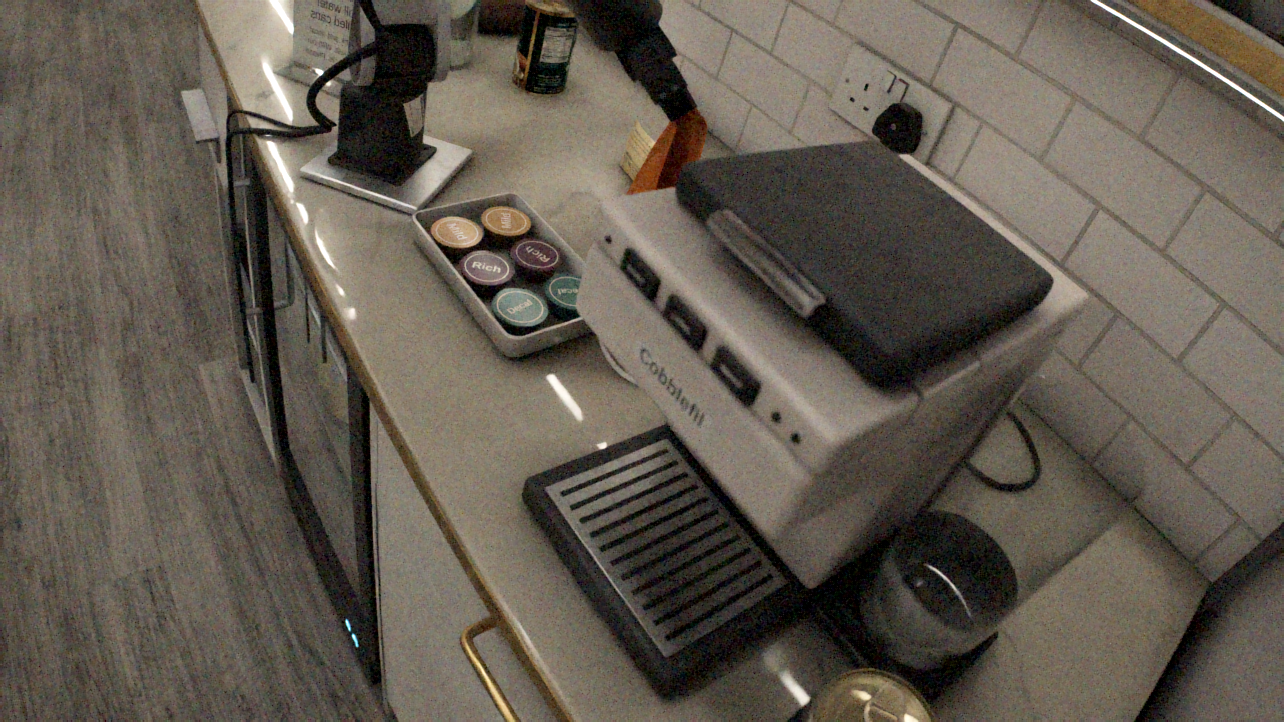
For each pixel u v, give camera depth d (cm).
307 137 79.7
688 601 46.0
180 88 246.8
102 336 156.9
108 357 153.2
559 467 51.9
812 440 29.1
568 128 95.8
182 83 249.8
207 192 206.8
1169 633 56.4
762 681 46.0
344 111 72.7
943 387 32.9
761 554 50.2
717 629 45.2
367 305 62.6
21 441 130.1
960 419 40.5
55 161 198.3
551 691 43.0
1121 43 59.5
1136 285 63.9
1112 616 56.6
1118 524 65.7
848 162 42.2
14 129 204.5
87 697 100.5
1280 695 34.7
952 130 76.1
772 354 31.1
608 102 104.8
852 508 43.7
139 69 250.5
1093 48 61.8
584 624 46.2
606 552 47.4
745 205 35.1
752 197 35.8
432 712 83.8
